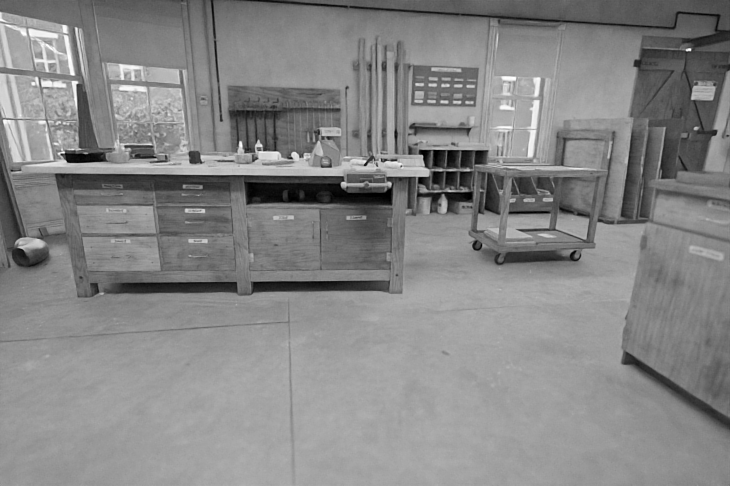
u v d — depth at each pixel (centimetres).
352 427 158.9
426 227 492.0
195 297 278.7
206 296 280.5
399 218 275.0
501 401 175.6
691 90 636.1
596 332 238.0
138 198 261.2
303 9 510.6
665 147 526.3
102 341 220.1
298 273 280.9
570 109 609.2
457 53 558.3
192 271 276.0
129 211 263.0
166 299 274.8
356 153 568.7
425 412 168.0
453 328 240.0
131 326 237.0
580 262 366.8
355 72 540.9
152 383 184.6
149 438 152.0
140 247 269.5
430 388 183.7
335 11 517.7
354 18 523.8
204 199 263.9
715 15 604.5
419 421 162.7
